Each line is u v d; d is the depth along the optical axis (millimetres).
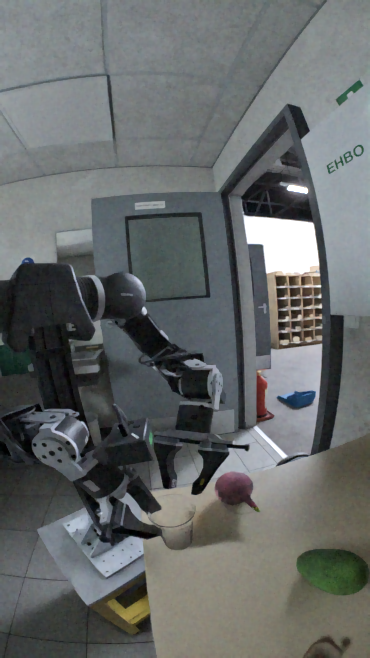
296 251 5274
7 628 266
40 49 340
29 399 1749
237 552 263
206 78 687
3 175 1269
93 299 405
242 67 593
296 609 146
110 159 1424
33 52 344
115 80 651
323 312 792
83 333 390
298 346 4938
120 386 1633
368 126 315
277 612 148
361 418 713
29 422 257
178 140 1274
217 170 1603
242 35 383
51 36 287
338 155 445
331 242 591
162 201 1438
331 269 618
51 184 1485
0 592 421
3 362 1592
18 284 305
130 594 425
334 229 564
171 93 798
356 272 529
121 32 349
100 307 418
